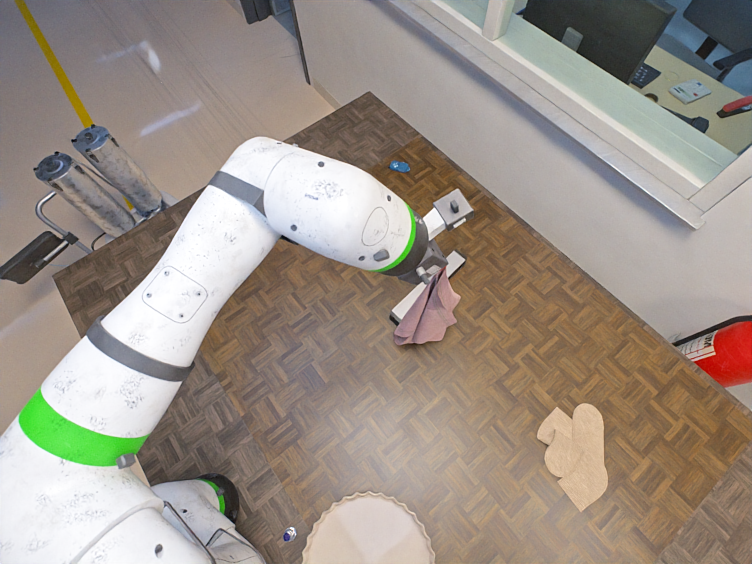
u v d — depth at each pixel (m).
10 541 0.344
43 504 0.358
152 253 1.225
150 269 1.200
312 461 0.947
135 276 1.191
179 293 0.416
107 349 0.387
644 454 0.927
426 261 0.542
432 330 0.919
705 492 0.889
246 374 1.046
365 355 1.057
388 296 1.130
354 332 1.086
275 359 1.061
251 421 0.993
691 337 1.155
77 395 0.376
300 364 1.053
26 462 0.364
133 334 0.398
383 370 1.037
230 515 0.894
